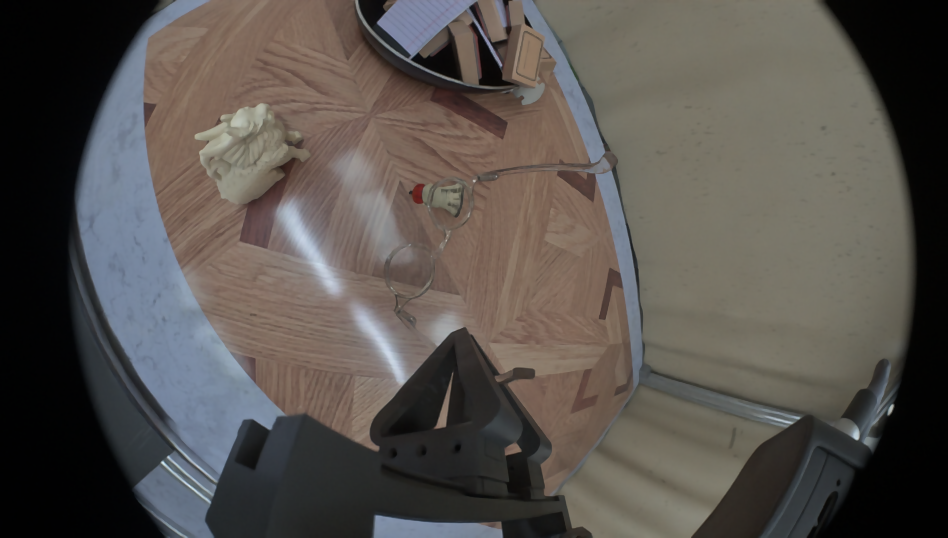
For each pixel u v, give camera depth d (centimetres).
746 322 37.1
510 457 7.6
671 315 57.3
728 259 37.2
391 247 24.8
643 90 34.5
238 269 15.4
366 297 23.6
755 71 15.0
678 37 21.6
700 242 41.5
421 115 25.0
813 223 17.4
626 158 47.4
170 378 8.8
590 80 40.9
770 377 33.2
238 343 15.2
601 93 42.1
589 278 45.8
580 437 53.0
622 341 58.6
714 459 35.5
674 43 23.0
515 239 34.3
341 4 15.6
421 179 26.0
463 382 7.4
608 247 49.5
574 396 47.6
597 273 47.4
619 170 50.4
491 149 31.0
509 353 35.4
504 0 24.2
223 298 14.3
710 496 27.5
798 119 13.1
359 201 22.4
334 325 21.6
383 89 21.9
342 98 19.5
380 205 23.7
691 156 34.8
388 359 25.2
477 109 29.1
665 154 39.3
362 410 23.3
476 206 30.4
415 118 24.7
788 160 18.1
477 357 8.6
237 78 11.4
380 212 23.8
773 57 10.8
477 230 30.7
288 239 18.5
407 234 25.7
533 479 6.8
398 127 23.7
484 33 22.0
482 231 31.2
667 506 32.5
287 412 17.9
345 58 18.4
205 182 12.0
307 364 19.8
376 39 15.5
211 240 13.2
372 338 24.1
